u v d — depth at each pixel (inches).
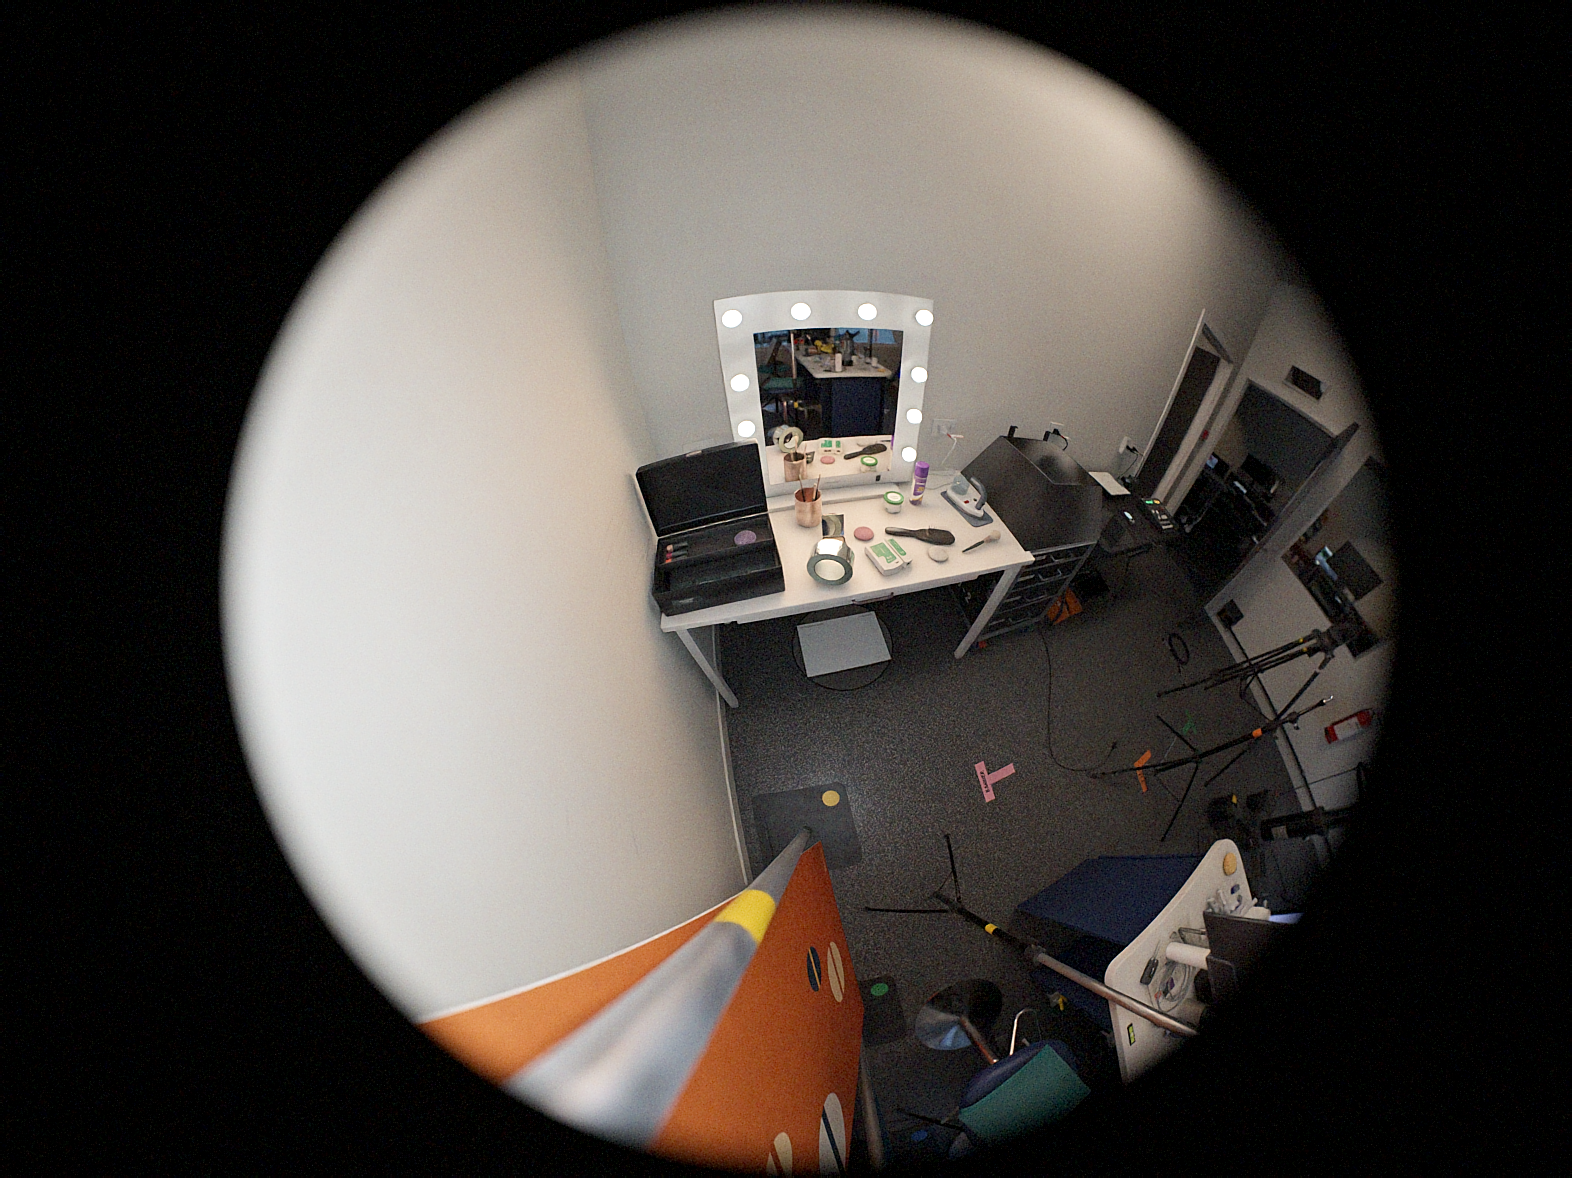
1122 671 52.53
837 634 64.50
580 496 19.68
